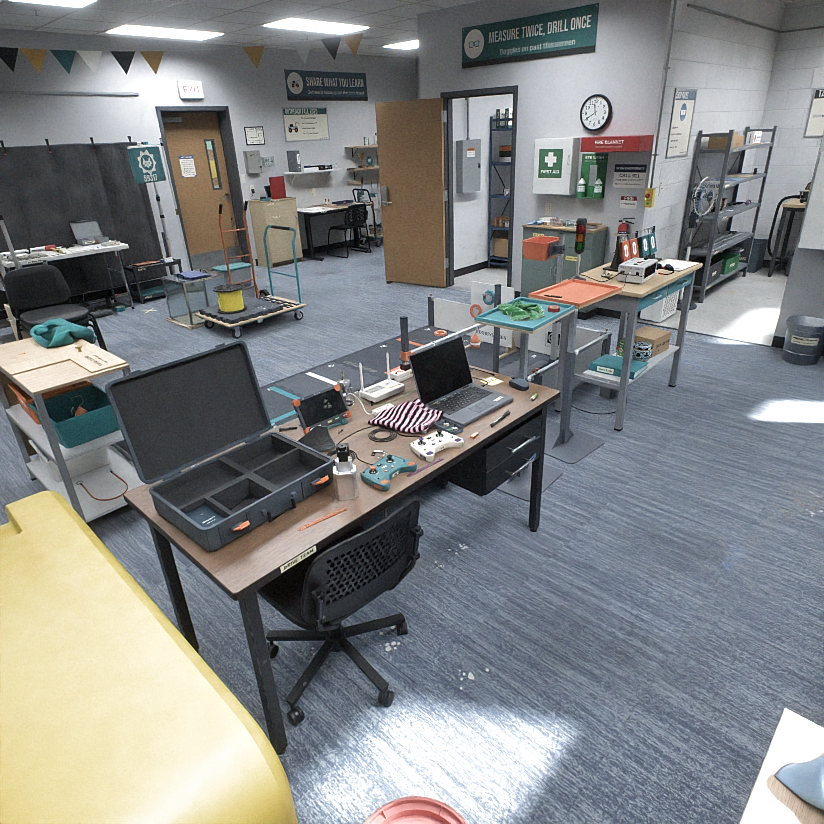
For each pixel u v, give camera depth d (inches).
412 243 280.38
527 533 109.55
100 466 129.08
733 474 124.83
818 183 161.75
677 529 108.86
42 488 130.78
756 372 173.82
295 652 86.50
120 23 234.00
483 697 78.42
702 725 73.57
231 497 69.69
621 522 111.43
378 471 75.05
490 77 228.95
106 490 120.29
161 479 70.53
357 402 96.96
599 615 90.64
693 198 218.80
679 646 84.72
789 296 184.01
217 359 76.20
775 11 246.72
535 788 67.40
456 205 285.50
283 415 159.02
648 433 142.63
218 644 88.44
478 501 119.55
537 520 108.64
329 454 81.41
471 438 84.17
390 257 290.75
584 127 208.92
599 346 174.89
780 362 180.08
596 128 205.96
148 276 293.95
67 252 244.17
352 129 371.53
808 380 167.14
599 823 63.76
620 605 92.34
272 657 85.22
